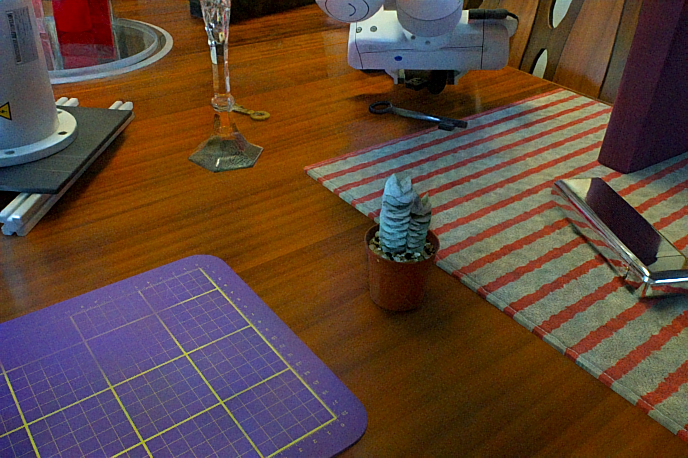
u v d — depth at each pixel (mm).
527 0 981
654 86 596
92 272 484
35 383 385
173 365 402
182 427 361
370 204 579
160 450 347
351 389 394
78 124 649
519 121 757
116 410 370
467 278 489
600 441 367
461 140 705
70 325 429
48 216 548
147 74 857
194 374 396
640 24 587
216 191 596
